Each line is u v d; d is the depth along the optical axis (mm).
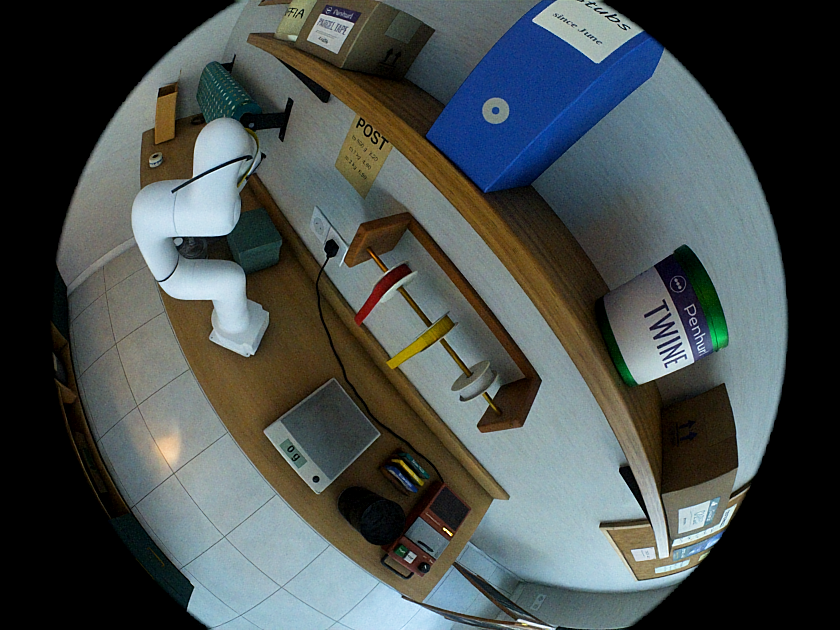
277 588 754
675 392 273
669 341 138
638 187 210
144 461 690
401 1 197
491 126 140
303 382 633
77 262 506
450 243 431
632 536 426
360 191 492
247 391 542
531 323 407
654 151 171
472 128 148
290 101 466
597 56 68
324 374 675
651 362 154
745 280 135
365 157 439
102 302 771
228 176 221
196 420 995
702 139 107
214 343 538
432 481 691
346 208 549
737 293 152
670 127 136
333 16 135
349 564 1043
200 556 615
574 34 65
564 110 107
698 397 208
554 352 402
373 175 452
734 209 115
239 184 323
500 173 157
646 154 181
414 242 479
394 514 465
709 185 134
